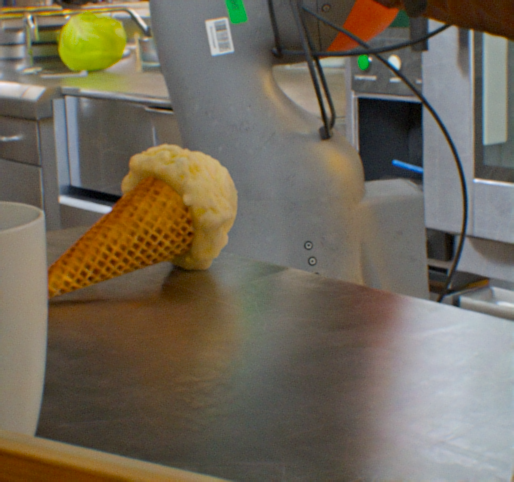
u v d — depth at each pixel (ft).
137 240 2.691
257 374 2.127
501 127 6.713
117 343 2.324
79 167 11.935
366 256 4.326
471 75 6.615
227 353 2.243
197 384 2.088
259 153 4.130
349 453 1.782
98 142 11.627
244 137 4.126
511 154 7.009
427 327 2.352
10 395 1.676
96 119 11.594
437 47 6.753
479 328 2.334
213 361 2.202
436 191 6.915
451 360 2.162
